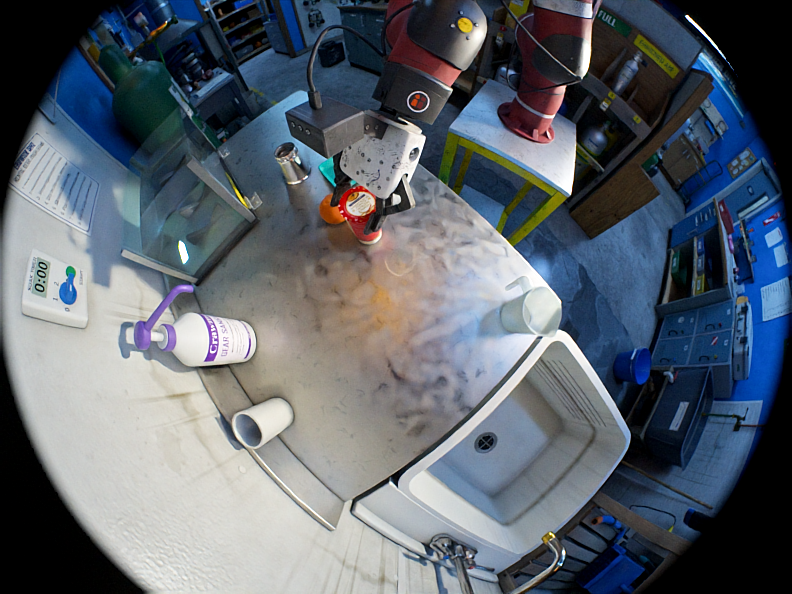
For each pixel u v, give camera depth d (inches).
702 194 42.91
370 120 8.00
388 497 13.55
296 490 10.35
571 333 48.92
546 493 16.76
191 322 9.84
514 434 25.57
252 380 15.04
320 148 6.76
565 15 4.21
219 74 33.88
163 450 5.18
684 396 18.58
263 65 90.14
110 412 3.46
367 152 10.37
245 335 14.42
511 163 21.09
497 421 26.27
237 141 21.53
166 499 3.14
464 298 16.31
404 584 6.34
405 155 9.77
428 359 15.36
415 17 5.14
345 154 11.26
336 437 14.04
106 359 4.81
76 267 3.82
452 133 21.84
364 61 70.72
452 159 25.66
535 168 19.90
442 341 15.63
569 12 3.82
